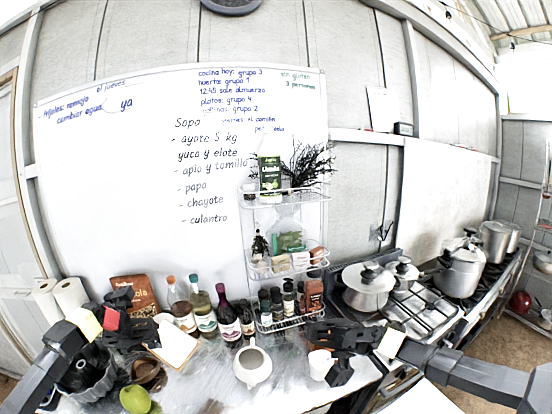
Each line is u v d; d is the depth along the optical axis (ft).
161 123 1.810
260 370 1.567
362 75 2.530
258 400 1.408
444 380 0.454
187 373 1.642
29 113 1.213
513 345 2.694
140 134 1.765
